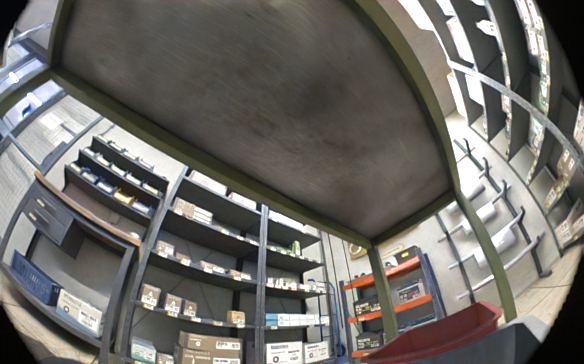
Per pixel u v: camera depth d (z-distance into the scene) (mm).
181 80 324
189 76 320
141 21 213
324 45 289
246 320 1431
